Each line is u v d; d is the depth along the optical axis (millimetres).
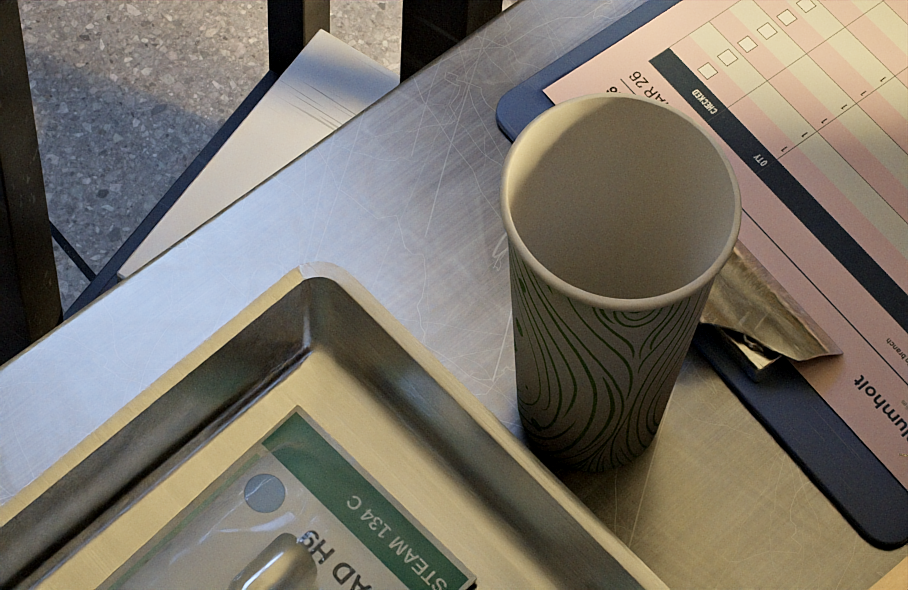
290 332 819
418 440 812
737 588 790
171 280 849
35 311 1641
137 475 793
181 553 783
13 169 1523
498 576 787
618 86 904
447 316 846
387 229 866
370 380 821
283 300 805
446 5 1121
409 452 812
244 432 814
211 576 779
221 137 1866
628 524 802
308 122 1732
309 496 775
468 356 837
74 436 811
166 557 782
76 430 812
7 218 1548
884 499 809
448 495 804
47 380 823
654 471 814
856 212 876
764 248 864
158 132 2045
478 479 796
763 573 794
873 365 838
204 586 755
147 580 755
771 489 812
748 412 829
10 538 756
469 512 800
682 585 790
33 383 822
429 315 846
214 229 862
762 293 839
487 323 845
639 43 917
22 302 1619
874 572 796
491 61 913
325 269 811
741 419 827
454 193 877
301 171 879
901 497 809
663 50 915
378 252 860
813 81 910
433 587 780
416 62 1165
